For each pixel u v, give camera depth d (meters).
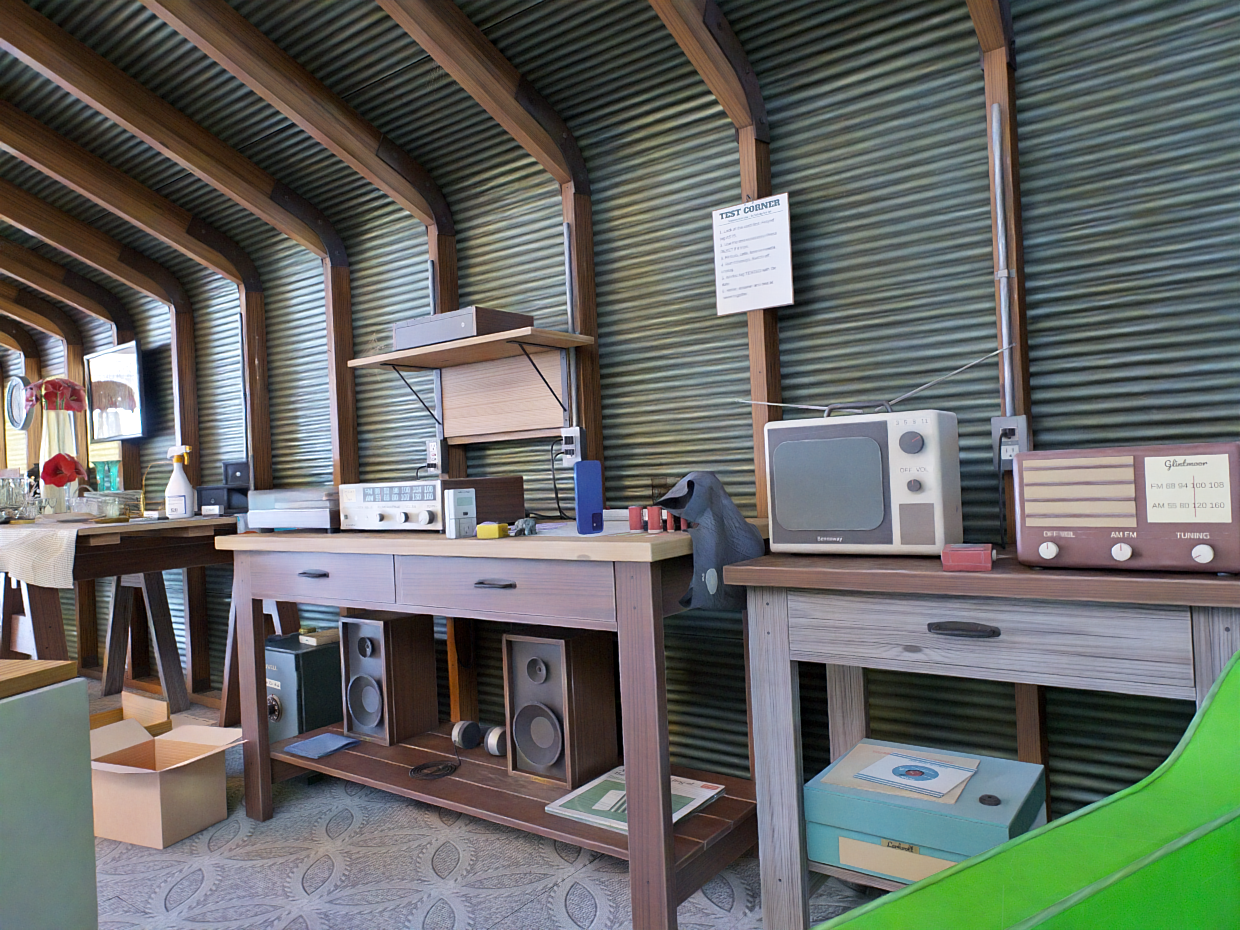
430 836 2.384
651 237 2.522
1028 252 1.921
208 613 4.089
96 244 3.756
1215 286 1.716
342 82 2.579
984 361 1.979
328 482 3.500
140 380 4.197
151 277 3.934
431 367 2.872
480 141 2.723
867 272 2.137
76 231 3.693
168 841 2.399
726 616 2.404
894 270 2.100
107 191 3.227
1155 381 1.785
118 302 4.390
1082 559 1.372
